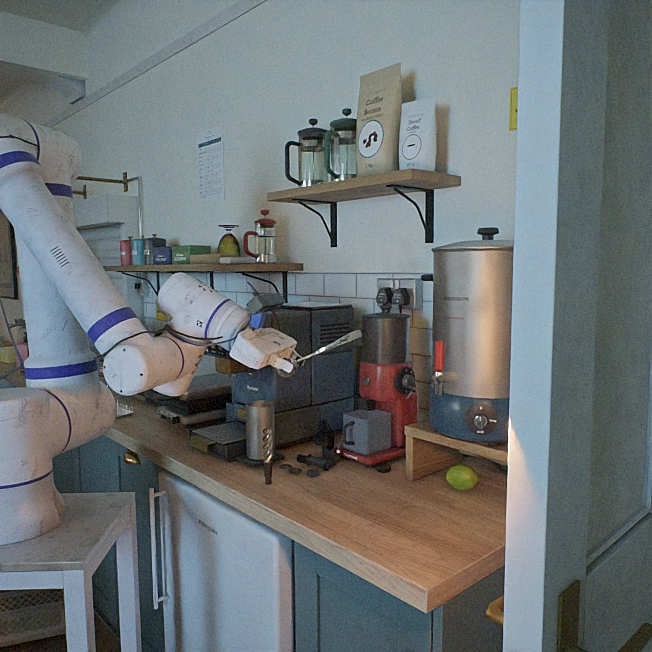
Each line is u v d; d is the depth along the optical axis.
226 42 2.285
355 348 1.856
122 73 3.016
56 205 1.176
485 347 1.167
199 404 1.845
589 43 0.555
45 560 1.091
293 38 1.982
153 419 1.922
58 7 3.009
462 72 1.495
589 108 0.565
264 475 1.337
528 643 0.586
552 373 0.550
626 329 0.715
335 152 1.668
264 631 1.269
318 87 1.906
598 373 0.662
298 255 2.048
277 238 2.131
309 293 2.007
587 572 0.659
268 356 1.152
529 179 0.548
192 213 2.582
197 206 2.545
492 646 1.039
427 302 1.626
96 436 1.414
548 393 0.551
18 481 1.172
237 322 1.199
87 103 3.377
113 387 1.109
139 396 2.131
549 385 0.550
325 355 1.666
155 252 2.486
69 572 1.086
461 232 1.533
